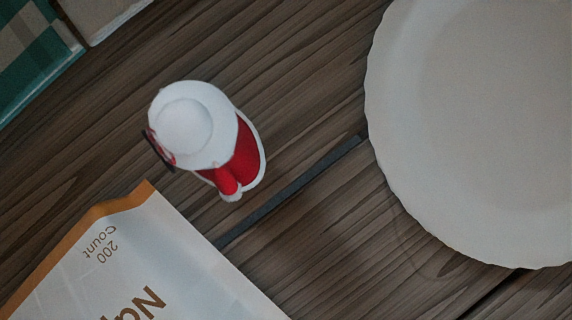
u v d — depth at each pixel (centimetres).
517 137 35.2
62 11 68.4
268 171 36.1
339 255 35.8
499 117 35.3
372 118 33.7
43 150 36.3
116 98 36.5
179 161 23.3
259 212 111.1
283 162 36.2
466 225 33.4
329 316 35.6
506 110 35.3
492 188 35.0
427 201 33.3
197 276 31.6
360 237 35.9
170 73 36.5
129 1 65.7
